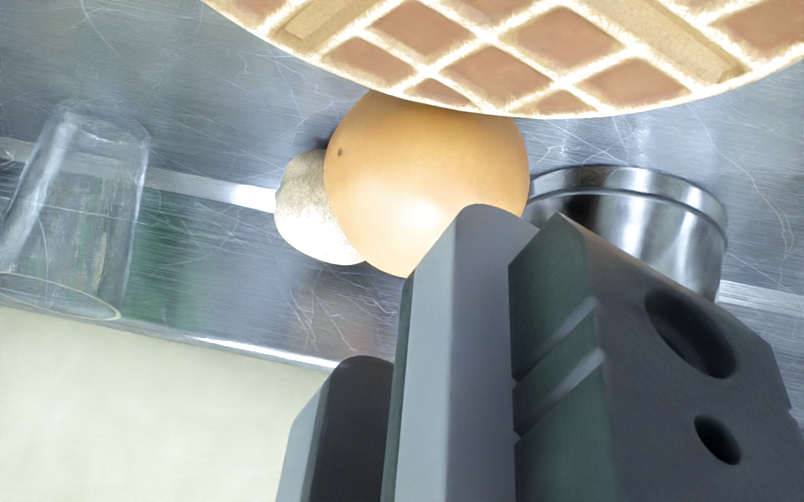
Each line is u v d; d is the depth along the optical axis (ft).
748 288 1.523
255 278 1.541
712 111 1.053
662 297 0.179
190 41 1.141
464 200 0.977
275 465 1.562
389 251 1.023
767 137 1.082
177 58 1.188
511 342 0.180
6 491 1.546
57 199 1.570
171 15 1.093
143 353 1.605
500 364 0.174
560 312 0.167
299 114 1.267
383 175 0.977
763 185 1.192
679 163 1.182
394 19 0.783
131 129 1.430
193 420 1.578
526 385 0.166
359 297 1.535
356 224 1.026
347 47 0.840
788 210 1.244
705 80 0.770
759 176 1.172
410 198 0.973
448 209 0.977
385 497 0.165
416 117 0.974
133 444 1.567
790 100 1.002
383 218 0.994
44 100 1.393
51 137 1.526
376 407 0.233
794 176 1.155
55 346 1.606
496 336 0.179
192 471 1.558
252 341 1.515
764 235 1.332
